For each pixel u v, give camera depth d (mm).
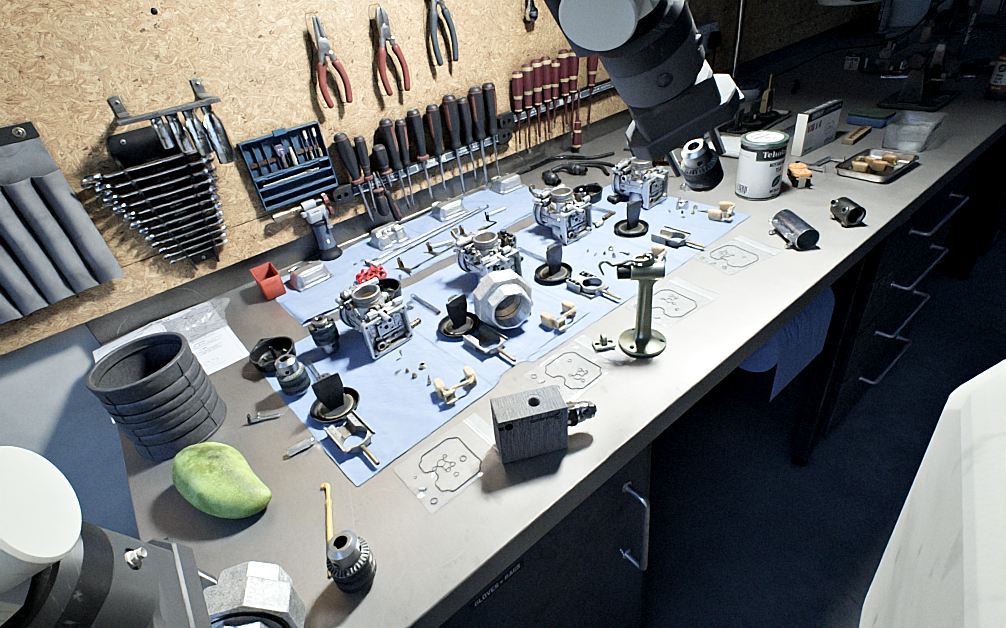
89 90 840
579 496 606
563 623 806
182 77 909
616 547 826
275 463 683
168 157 917
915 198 1039
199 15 892
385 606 507
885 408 1720
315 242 1188
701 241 1011
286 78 1012
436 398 743
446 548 549
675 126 551
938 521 77
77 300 934
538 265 1020
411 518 585
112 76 851
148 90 887
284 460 685
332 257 1161
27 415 981
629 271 711
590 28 430
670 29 451
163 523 627
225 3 908
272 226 1099
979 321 1999
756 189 1109
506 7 1253
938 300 2134
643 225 1096
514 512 574
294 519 606
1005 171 1968
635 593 967
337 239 1219
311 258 1192
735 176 1248
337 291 1041
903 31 2311
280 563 561
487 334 835
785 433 1692
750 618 1258
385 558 549
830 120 1299
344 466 661
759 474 1580
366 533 577
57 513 267
